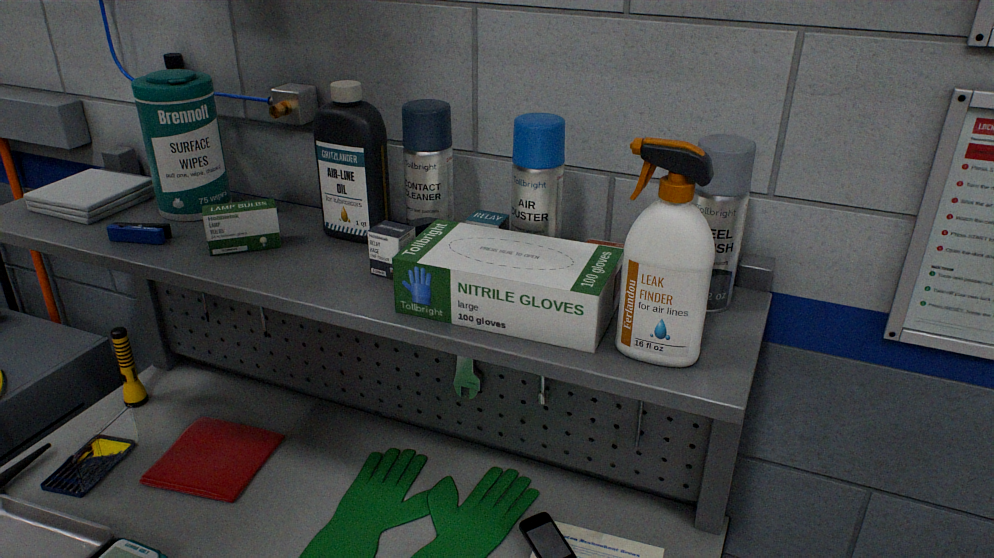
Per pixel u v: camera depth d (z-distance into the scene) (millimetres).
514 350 834
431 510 1193
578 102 1006
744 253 986
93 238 1082
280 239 1056
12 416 1363
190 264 1012
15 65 1400
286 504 1208
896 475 1056
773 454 1119
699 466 1133
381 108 1130
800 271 986
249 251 1048
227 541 1140
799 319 1014
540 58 1001
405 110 956
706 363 814
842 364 1018
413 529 1164
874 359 997
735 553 1226
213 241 1026
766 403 1088
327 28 1108
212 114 1105
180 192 1114
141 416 1402
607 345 844
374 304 921
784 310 1017
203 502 1210
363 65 1110
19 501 1168
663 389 774
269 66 1177
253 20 1152
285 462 1294
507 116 1055
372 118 1000
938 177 865
